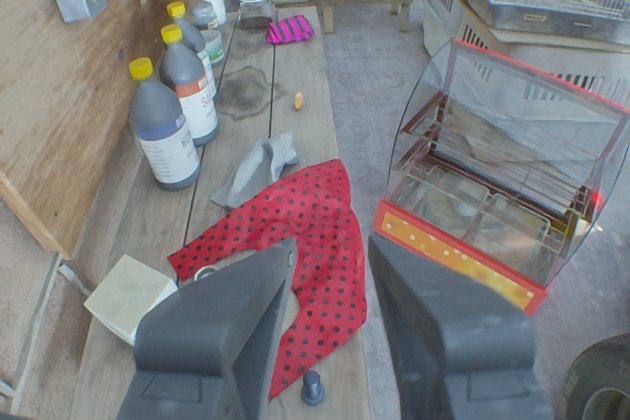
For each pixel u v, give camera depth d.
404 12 2.800
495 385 0.065
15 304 0.449
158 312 0.078
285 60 0.961
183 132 0.611
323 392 0.431
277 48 1.009
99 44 0.600
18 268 0.462
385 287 0.124
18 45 0.393
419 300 0.083
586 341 1.258
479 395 0.064
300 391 0.451
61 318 0.552
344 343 0.489
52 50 0.466
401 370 0.102
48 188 0.469
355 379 0.458
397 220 1.519
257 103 0.838
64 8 0.469
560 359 1.229
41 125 0.452
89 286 0.651
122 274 0.457
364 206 1.742
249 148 0.740
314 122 0.783
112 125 0.660
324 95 0.845
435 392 0.073
